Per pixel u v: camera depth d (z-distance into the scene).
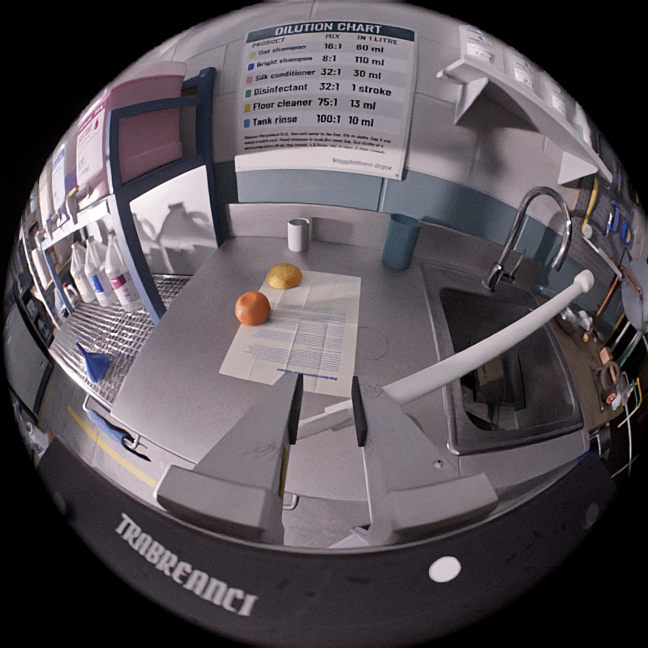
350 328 0.430
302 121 0.404
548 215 0.433
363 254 0.617
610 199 0.204
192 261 0.699
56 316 0.470
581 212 0.340
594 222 0.328
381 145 0.435
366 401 0.078
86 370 0.418
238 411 0.307
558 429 0.276
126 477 0.709
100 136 0.118
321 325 0.430
